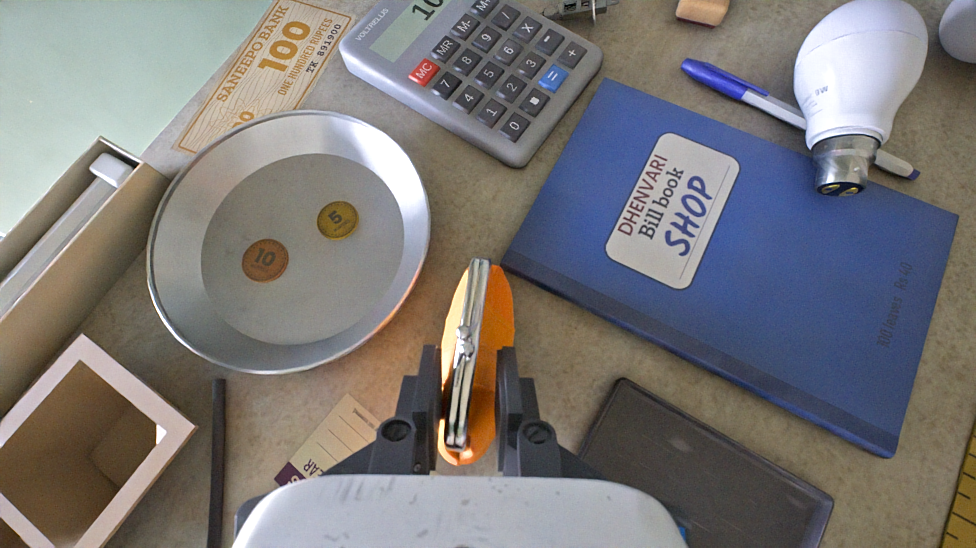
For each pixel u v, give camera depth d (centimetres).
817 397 22.4
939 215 25.0
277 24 32.4
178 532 22.7
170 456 20.2
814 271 24.4
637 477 22.2
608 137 27.4
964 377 23.3
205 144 29.6
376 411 24.1
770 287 24.2
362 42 29.2
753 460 22.2
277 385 24.7
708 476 22.1
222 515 22.6
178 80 55.3
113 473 23.4
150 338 25.8
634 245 25.3
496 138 27.3
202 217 27.1
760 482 21.9
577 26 31.2
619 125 27.6
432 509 10.2
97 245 24.9
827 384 22.6
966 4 26.2
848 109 23.5
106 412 23.6
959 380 23.2
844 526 21.5
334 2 32.9
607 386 23.9
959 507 21.4
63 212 25.7
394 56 28.8
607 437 22.9
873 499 21.8
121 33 47.6
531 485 10.9
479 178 28.0
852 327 23.4
